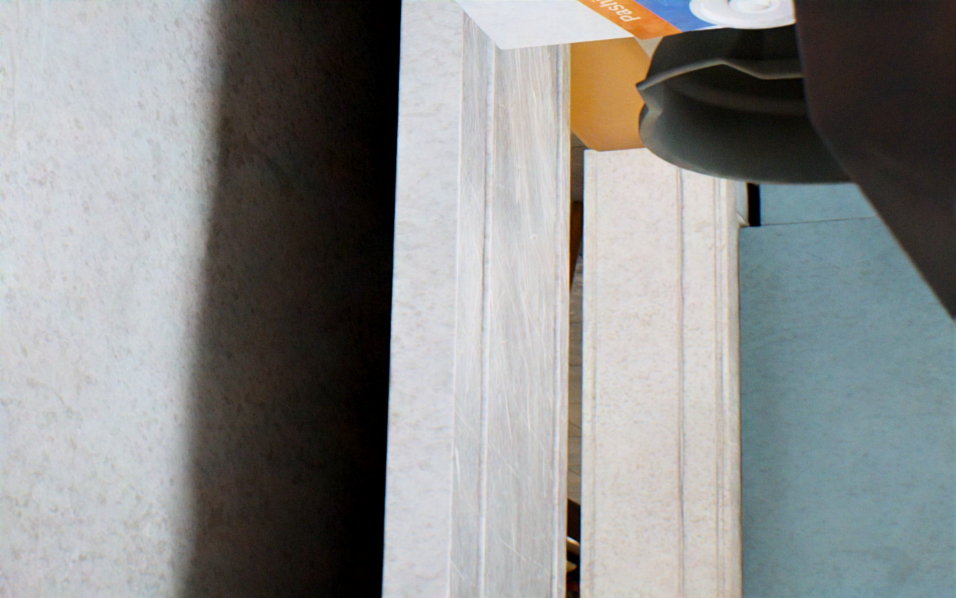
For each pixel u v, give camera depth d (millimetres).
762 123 2364
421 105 1547
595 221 3207
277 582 1779
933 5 122
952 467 3039
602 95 3024
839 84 121
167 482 1632
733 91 2354
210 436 1700
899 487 3058
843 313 3167
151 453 1615
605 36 1454
